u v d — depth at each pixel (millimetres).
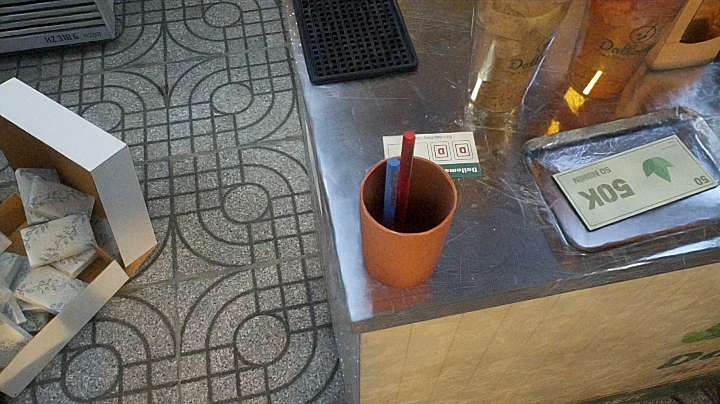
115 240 1391
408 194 489
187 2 2087
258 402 1338
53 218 1479
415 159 450
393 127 588
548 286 502
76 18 1816
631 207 530
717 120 592
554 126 588
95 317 1449
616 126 576
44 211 1452
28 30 1817
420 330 566
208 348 1406
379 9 674
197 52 1951
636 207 530
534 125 589
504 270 502
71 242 1448
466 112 599
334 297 948
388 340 572
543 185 546
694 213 530
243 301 1471
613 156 562
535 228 525
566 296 571
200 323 1440
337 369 1379
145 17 2044
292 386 1358
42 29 1824
